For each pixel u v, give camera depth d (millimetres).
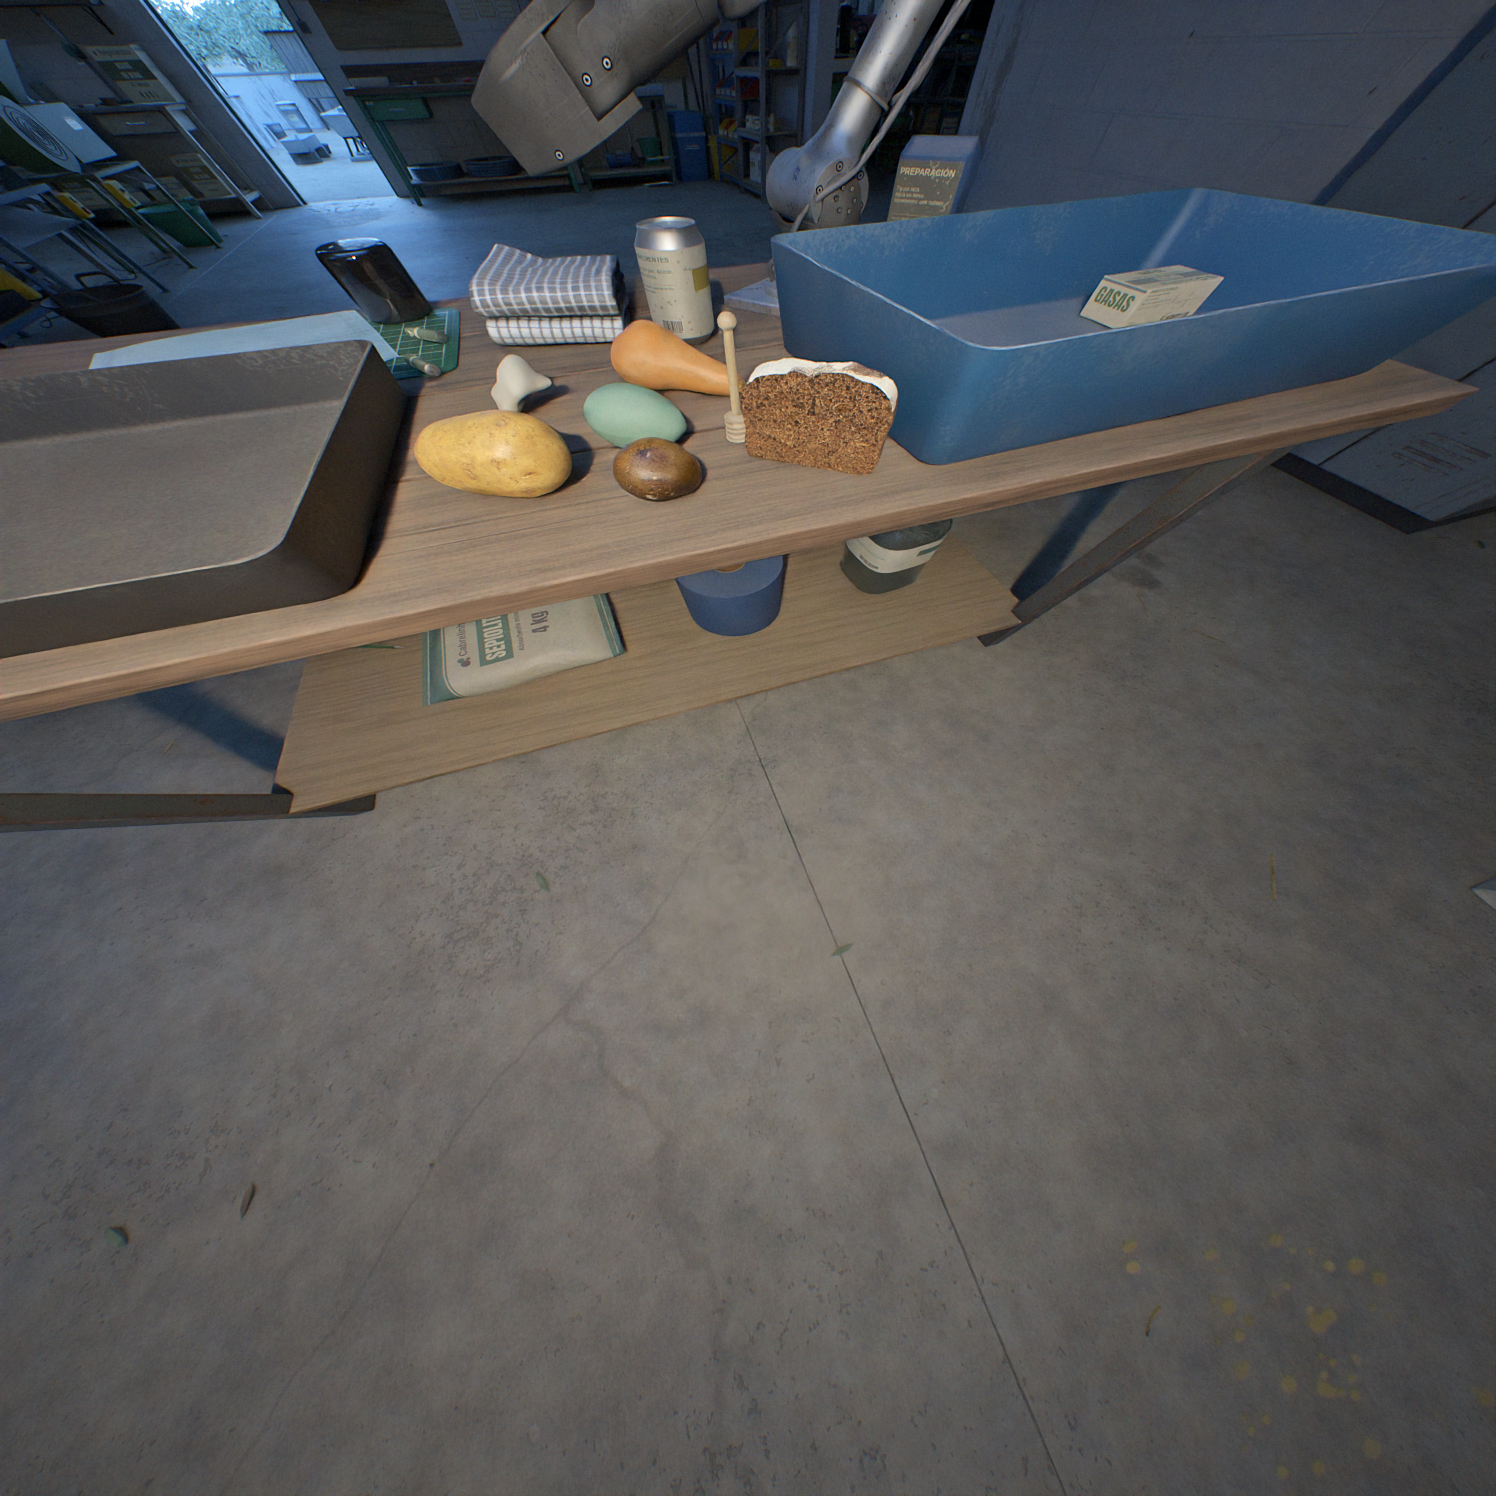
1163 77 1697
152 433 388
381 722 819
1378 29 1265
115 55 3534
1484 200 975
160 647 247
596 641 851
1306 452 1379
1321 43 1357
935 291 470
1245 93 1529
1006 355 236
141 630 246
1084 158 2027
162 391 374
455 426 268
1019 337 470
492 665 800
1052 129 2101
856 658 880
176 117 3830
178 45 3745
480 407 409
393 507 320
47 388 354
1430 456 1166
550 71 345
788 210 469
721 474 335
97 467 357
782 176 450
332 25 3805
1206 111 1628
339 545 262
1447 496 1167
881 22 366
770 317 528
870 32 374
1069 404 301
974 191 2582
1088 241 474
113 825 546
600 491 326
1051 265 485
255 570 219
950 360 254
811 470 335
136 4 3506
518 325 459
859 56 384
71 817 498
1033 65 2075
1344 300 281
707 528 298
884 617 941
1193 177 1724
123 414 381
